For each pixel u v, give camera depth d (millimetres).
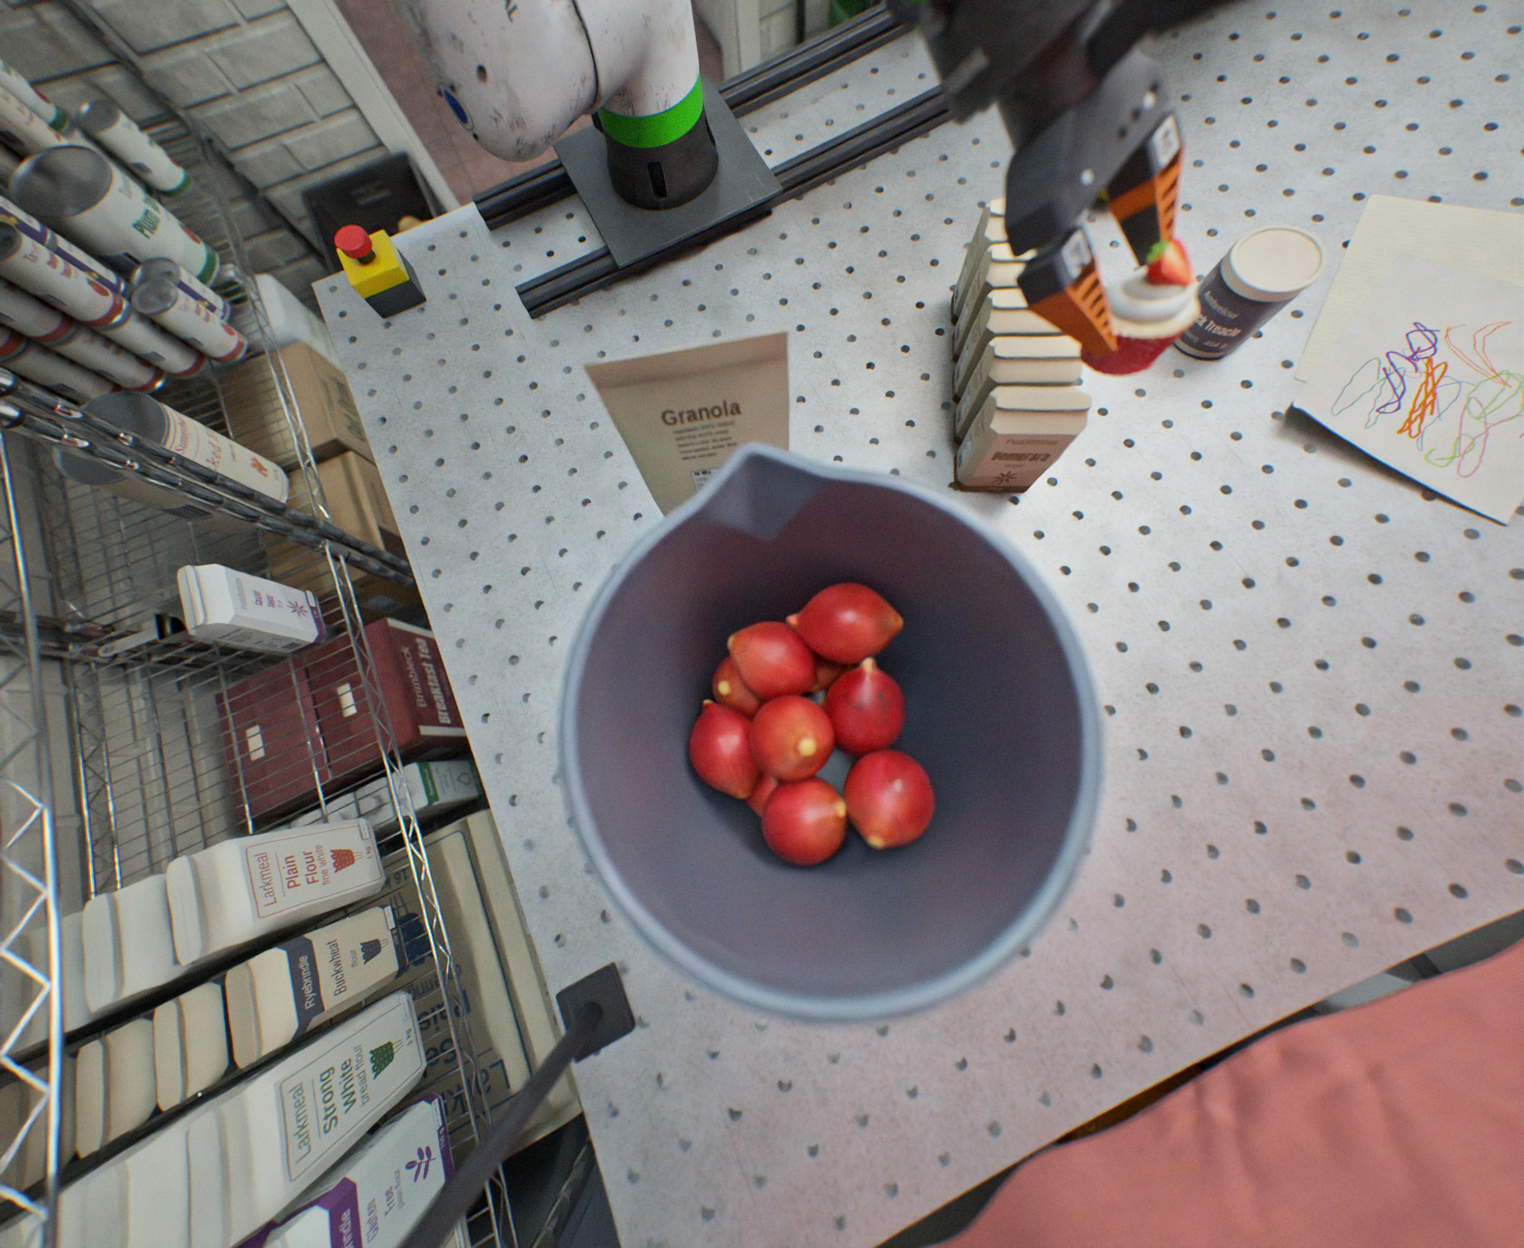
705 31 1962
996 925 262
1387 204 659
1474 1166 341
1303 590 551
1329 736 514
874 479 319
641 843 315
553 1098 891
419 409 696
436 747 1058
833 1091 469
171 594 1103
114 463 646
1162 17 261
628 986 502
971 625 368
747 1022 487
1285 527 569
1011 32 284
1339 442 589
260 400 1201
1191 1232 366
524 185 742
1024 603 306
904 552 370
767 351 398
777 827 402
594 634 311
